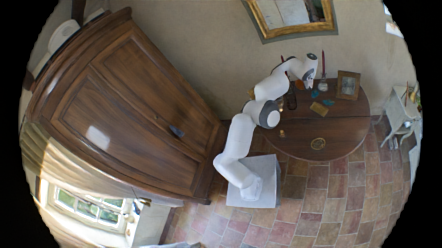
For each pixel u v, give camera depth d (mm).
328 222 604
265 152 1477
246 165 943
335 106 615
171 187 998
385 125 551
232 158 583
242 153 536
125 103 710
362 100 477
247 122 505
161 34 959
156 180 888
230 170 571
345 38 424
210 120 1489
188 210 1489
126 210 1176
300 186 1016
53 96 227
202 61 1171
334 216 601
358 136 424
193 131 1278
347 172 758
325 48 596
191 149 1218
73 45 260
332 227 540
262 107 484
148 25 866
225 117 1974
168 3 649
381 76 362
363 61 437
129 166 717
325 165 969
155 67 908
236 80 1261
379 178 411
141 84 817
